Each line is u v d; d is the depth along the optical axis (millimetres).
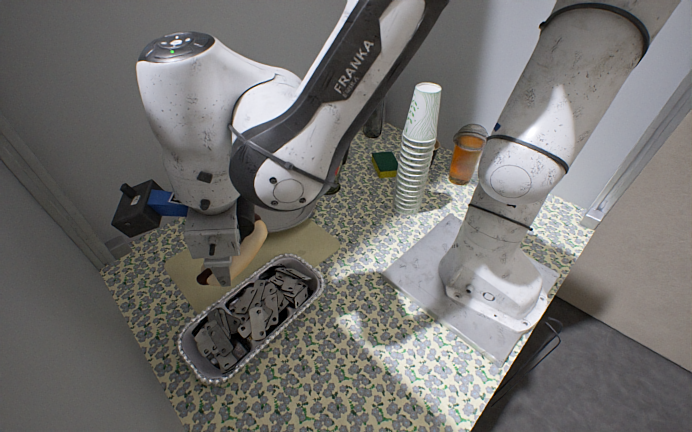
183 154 335
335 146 283
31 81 540
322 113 259
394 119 1227
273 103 297
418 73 1057
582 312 1612
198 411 535
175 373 580
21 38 508
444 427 518
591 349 1476
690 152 1045
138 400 383
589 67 352
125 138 683
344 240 812
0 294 235
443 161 1067
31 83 541
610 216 1305
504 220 530
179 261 761
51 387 218
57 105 579
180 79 282
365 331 636
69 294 400
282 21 800
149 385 483
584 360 1440
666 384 1366
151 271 744
